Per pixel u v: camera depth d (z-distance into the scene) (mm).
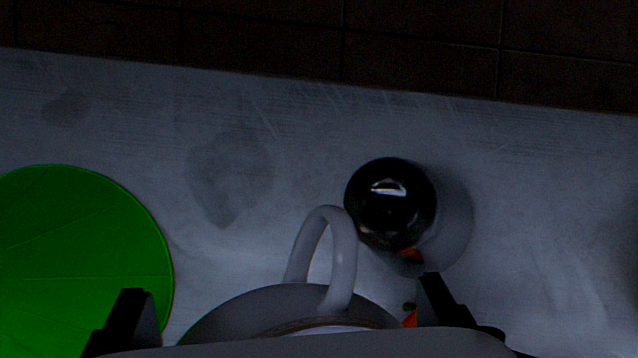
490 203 460
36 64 432
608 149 459
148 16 1219
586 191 462
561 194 461
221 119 443
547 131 455
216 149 445
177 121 442
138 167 444
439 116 450
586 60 1271
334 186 453
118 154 443
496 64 1263
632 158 460
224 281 458
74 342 422
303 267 229
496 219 462
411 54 1253
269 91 442
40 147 440
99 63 434
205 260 455
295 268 228
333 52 1244
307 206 454
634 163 461
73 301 404
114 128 440
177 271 456
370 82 1256
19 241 382
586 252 468
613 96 1281
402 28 1245
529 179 459
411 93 447
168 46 1229
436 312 191
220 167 447
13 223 388
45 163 441
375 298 465
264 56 1238
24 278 378
